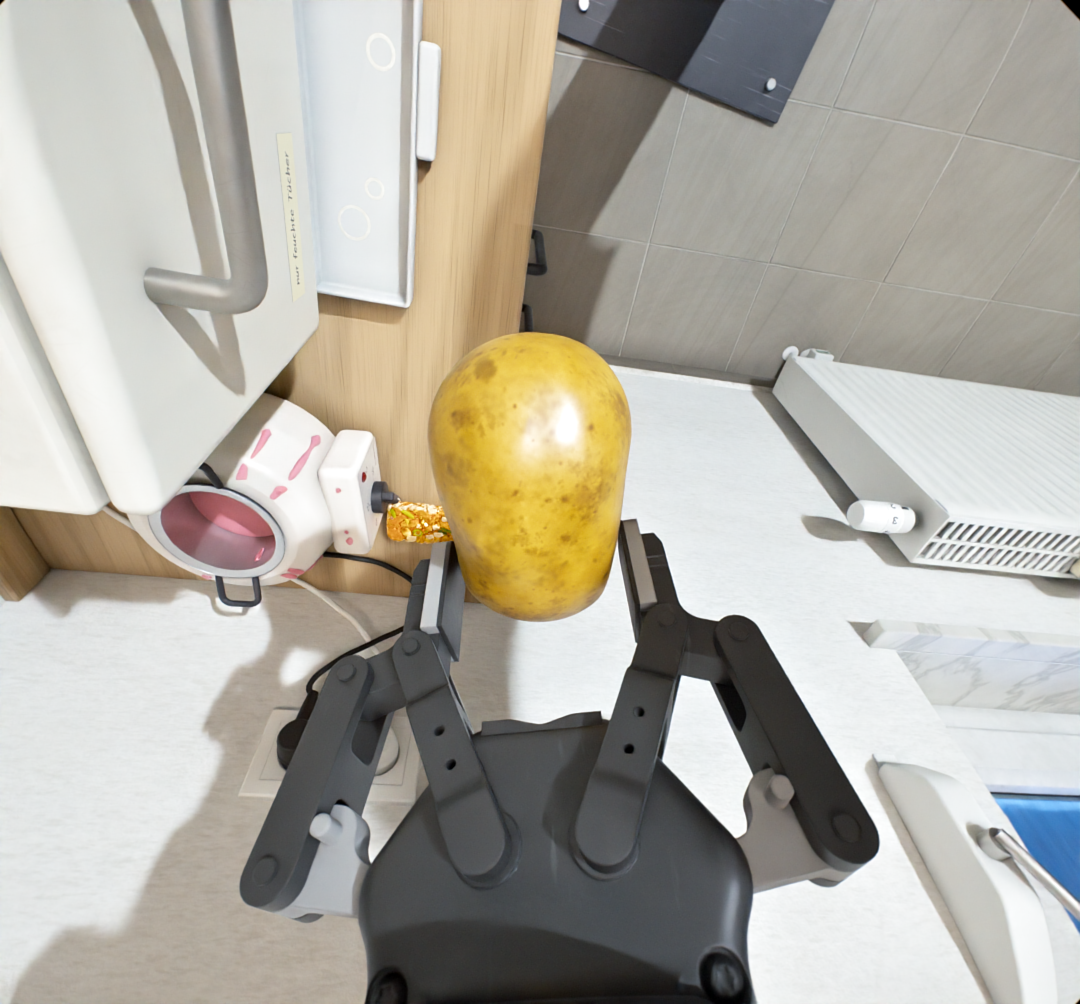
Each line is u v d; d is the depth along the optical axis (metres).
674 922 0.098
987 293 1.283
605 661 0.626
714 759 0.549
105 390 0.172
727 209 1.153
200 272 0.211
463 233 0.386
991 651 0.716
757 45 0.968
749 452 1.088
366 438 0.467
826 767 0.112
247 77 0.228
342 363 0.449
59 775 0.449
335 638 0.594
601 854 0.101
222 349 0.237
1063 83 1.018
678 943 0.096
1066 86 1.021
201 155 0.202
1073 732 0.809
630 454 1.008
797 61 0.984
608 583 0.728
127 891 0.397
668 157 1.088
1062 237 1.204
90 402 0.172
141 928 0.382
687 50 0.970
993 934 0.428
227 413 0.250
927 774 0.514
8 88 0.123
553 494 0.139
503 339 0.150
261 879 0.111
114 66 0.154
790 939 0.435
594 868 0.104
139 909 0.390
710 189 1.127
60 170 0.140
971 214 1.169
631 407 1.167
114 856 0.412
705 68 0.988
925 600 0.802
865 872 0.485
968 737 0.746
